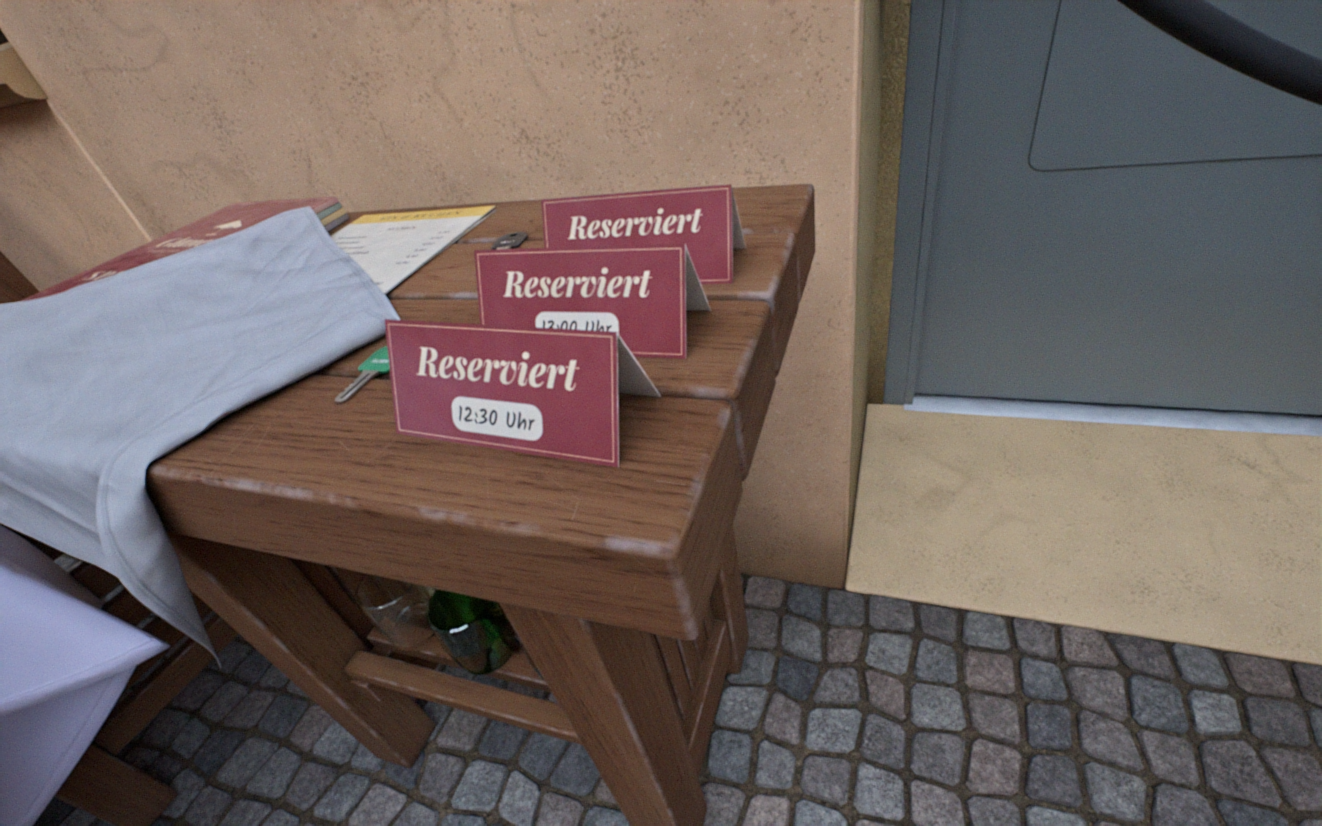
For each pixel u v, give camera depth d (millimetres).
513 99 559
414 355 275
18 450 345
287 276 482
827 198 531
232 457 300
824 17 446
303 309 422
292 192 714
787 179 531
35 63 708
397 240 508
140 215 825
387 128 620
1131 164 816
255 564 555
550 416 253
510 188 621
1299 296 857
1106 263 906
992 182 884
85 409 362
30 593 472
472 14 521
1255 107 740
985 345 1049
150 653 534
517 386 256
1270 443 942
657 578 221
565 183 599
